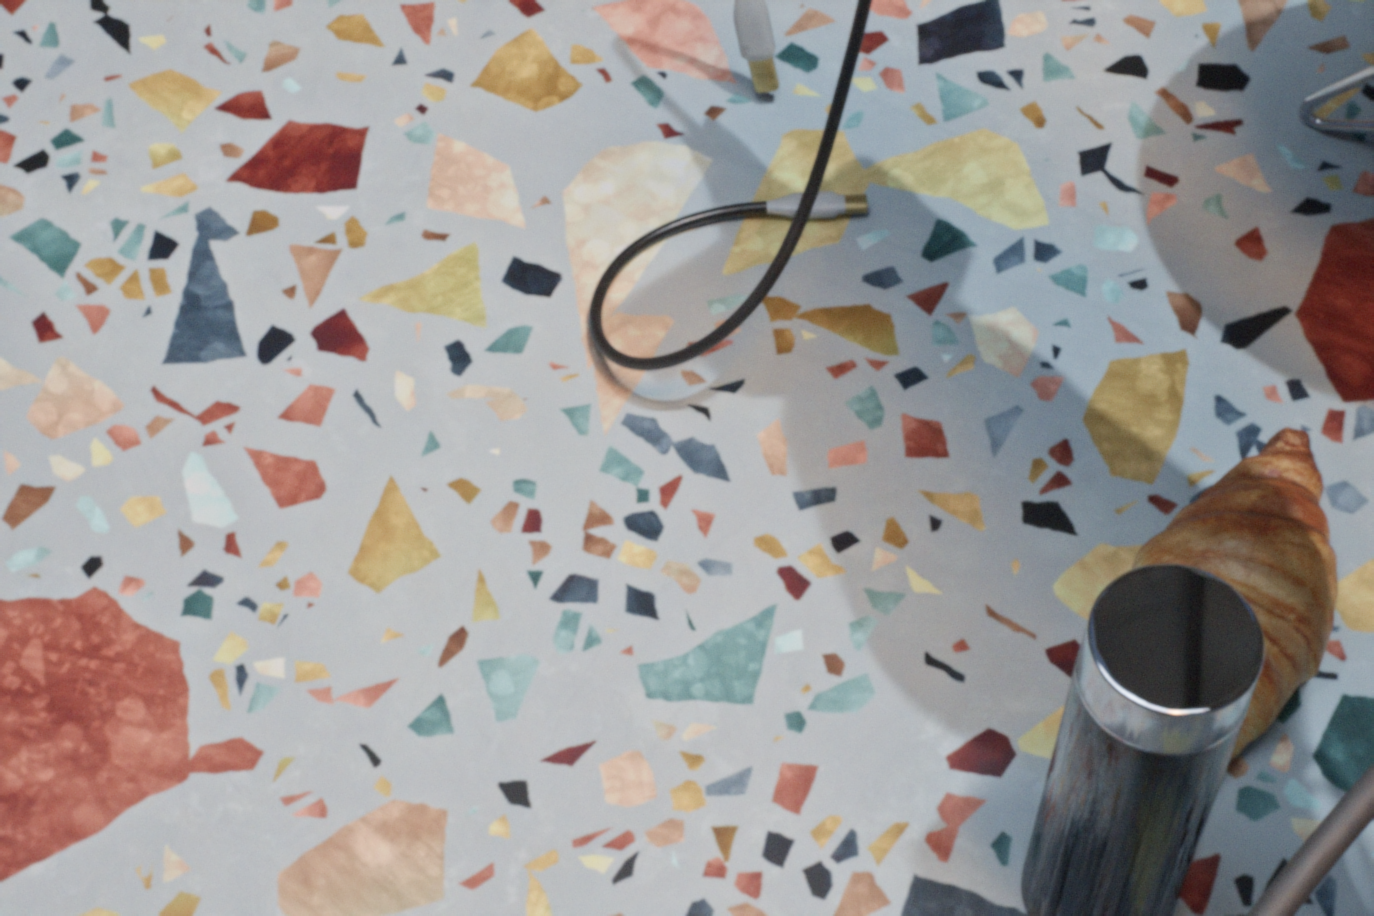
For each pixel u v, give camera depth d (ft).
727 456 3.168
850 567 3.089
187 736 2.958
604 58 3.500
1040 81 3.490
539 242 3.335
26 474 3.139
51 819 2.902
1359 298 3.308
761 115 3.452
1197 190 3.396
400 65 3.488
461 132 3.428
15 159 3.393
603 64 3.494
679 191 3.382
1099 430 3.197
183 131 3.422
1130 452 3.180
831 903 2.863
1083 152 3.427
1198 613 2.479
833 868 2.885
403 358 3.237
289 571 3.074
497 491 3.137
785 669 3.015
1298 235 3.360
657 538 3.106
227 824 2.902
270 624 3.036
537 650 3.023
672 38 3.520
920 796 2.933
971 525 3.122
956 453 3.176
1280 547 2.947
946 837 2.907
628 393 3.215
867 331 3.270
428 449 3.167
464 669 3.009
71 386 3.207
